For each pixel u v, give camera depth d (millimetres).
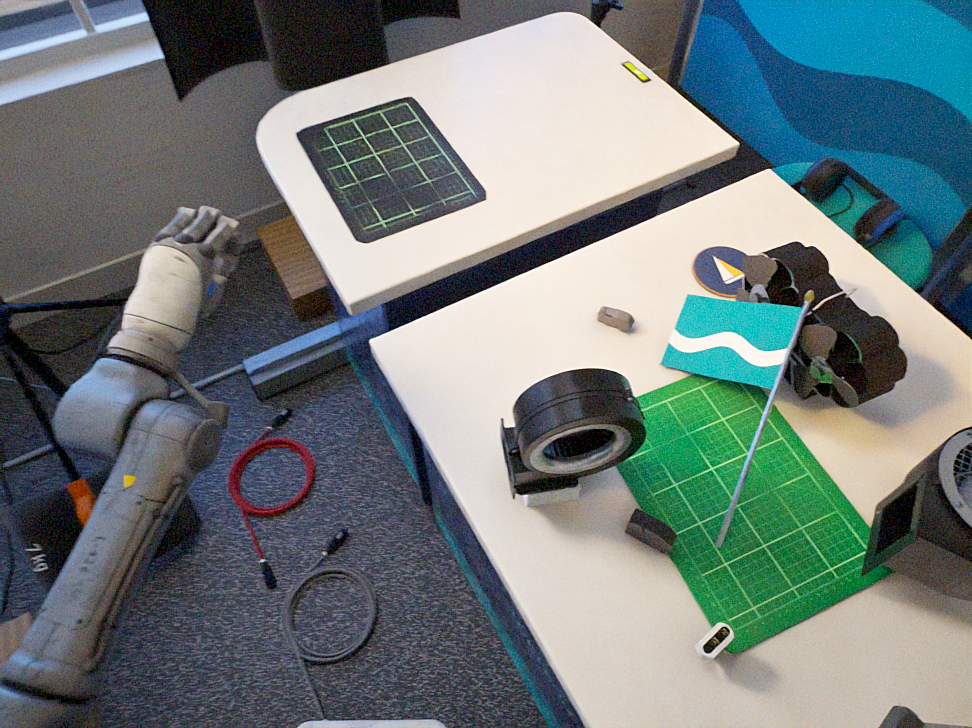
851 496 773
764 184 1066
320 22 1369
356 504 1574
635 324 912
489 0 1855
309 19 1356
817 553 733
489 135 1138
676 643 685
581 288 947
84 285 1868
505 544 743
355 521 1551
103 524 580
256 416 1706
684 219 1023
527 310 926
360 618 1431
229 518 1555
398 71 1245
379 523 1548
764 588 713
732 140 1127
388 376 874
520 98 1196
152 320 666
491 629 1419
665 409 835
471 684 1359
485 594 1273
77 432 616
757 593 710
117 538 574
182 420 617
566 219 1038
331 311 1893
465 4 1828
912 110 1477
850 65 1563
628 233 1007
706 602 705
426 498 1546
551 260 1099
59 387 1553
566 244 1087
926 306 929
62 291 1847
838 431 820
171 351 671
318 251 991
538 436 649
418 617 1432
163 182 1773
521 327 910
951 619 697
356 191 1058
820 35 1599
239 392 1745
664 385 858
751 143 1924
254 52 1531
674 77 2097
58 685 523
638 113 1169
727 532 747
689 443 808
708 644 648
